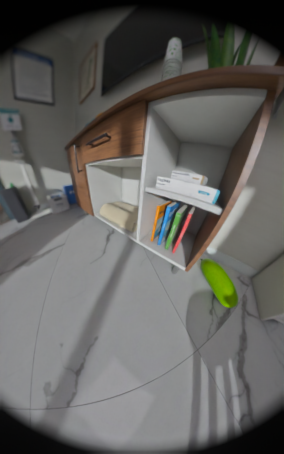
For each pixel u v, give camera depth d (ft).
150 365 0.520
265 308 0.731
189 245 1.578
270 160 0.616
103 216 2.152
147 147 0.755
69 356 0.466
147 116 0.579
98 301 1.049
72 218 2.864
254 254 1.238
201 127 0.667
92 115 1.957
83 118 2.227
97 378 0.369
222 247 1.662
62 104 1.780
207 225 1.085
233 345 0.560
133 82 0.937
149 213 1.439
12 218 2.345
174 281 1.417
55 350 0.464
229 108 0.307
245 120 0.335
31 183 2.561
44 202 3.351
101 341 0.669
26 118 1.249
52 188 3.412
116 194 2.604
